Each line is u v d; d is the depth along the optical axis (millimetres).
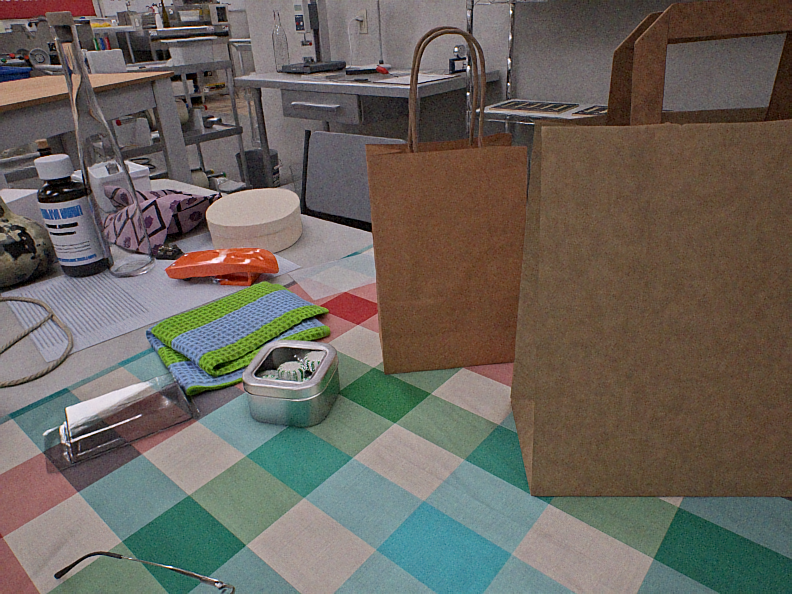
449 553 369
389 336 535
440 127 2872
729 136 326
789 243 341
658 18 316
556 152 342
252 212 876
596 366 374
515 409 491
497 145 508
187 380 538
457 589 346
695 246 345
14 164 2399
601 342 368
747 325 358
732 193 334
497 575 353
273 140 3804
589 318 365
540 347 374
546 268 359
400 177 483
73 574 369
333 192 1457
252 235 830
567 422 388
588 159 339
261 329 610
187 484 436
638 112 329
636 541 370
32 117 1526
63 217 762
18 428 508
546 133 341
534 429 391
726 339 361
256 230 828
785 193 333
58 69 2495
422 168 482
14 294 769
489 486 419
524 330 453
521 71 2477
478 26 2527
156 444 479
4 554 386
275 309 643
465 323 539
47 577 368
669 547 365
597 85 2289
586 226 349
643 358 370
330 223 967
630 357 370
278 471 444
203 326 616
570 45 2298
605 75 2254
